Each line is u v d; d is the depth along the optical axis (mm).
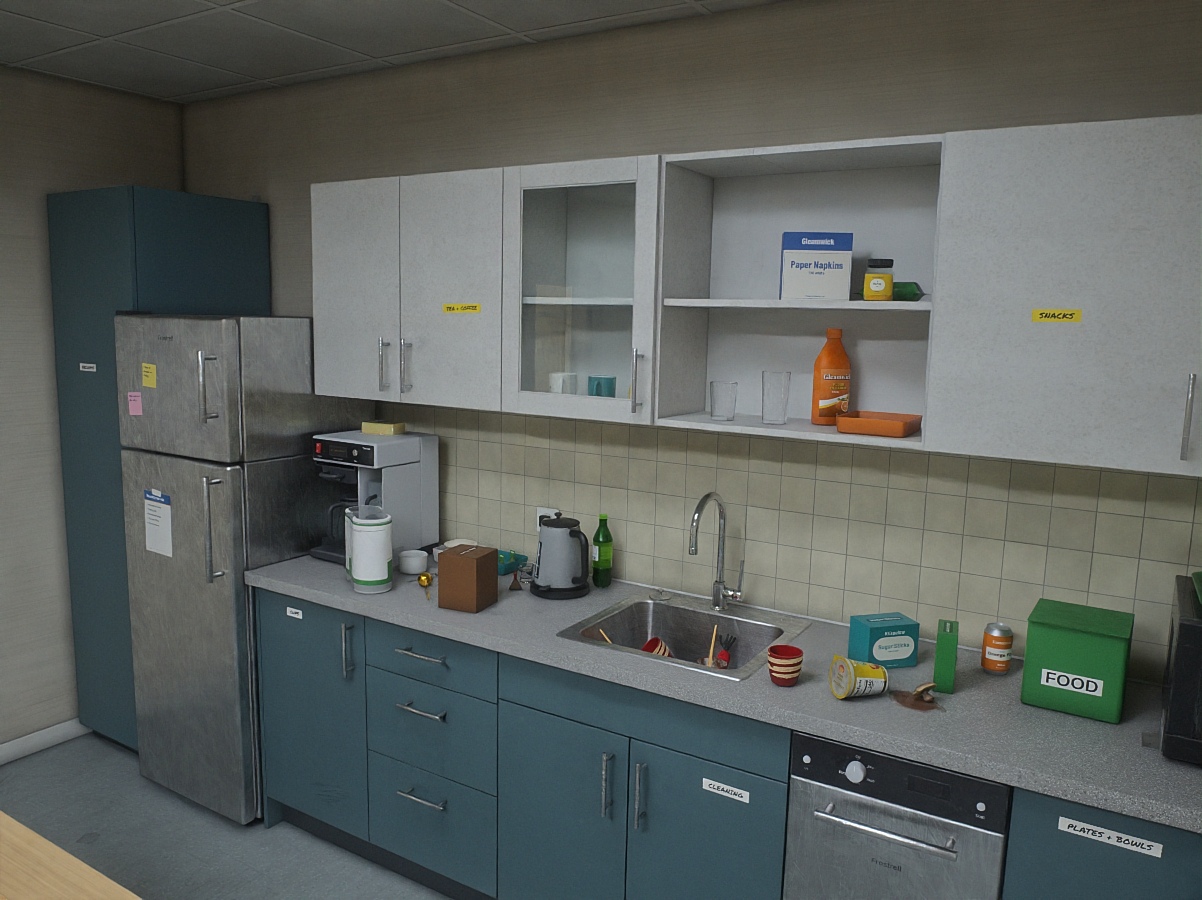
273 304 3612
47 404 3431
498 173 2558
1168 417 1774
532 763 2387
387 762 2682
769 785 2030
